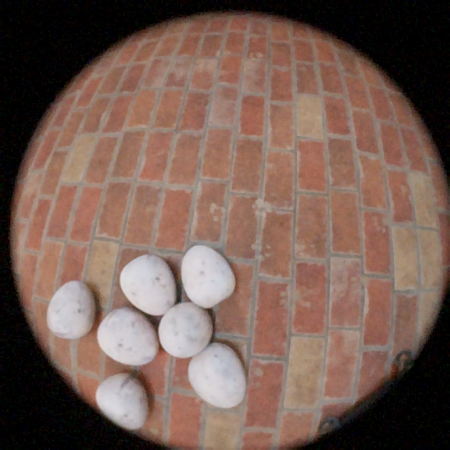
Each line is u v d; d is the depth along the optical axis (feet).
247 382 1.776
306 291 1.944
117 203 2.219
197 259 1.639
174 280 1.810
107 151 2.391
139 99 2.571
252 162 2.279
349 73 2.601
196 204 2.185
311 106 2.448
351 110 2.425
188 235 2.115
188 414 1.711
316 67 2.633
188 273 1.615
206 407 1.729
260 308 1.923
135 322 1.606
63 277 2.047
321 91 2.515
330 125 2.370
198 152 2.331
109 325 1.512
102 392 1.407
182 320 1.445
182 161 2.311
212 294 1.547
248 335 1.874
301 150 2.296
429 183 2.168
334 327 1.861
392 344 1.784
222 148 2.333
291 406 1.701
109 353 1.480
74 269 2.064
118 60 2.841
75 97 2.687
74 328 1.570
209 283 1.546
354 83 2.548
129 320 1.588
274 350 1.831
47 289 2.017
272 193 2.185
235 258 2.045
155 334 1.712
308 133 2.351
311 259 2.018
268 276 1.991
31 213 2.253
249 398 1.735
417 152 2.270
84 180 2.310
